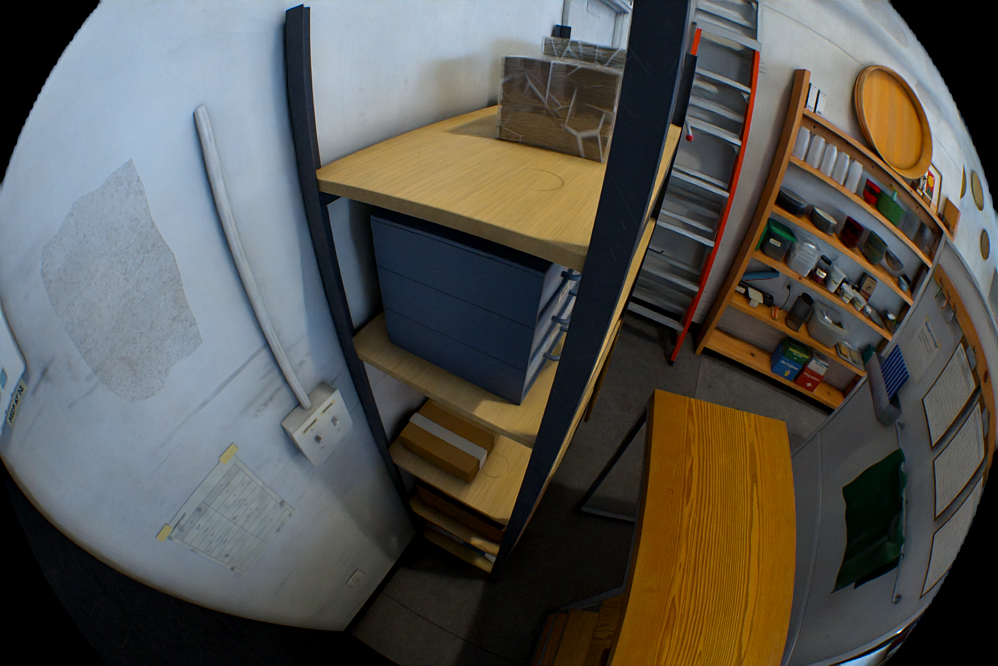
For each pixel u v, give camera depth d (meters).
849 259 1.608
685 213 2.158
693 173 1.816
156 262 0.266
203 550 0.405
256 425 0.488
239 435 0.458
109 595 0.131
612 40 1.461
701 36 1.378
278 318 0.471
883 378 0.846
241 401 0.447
